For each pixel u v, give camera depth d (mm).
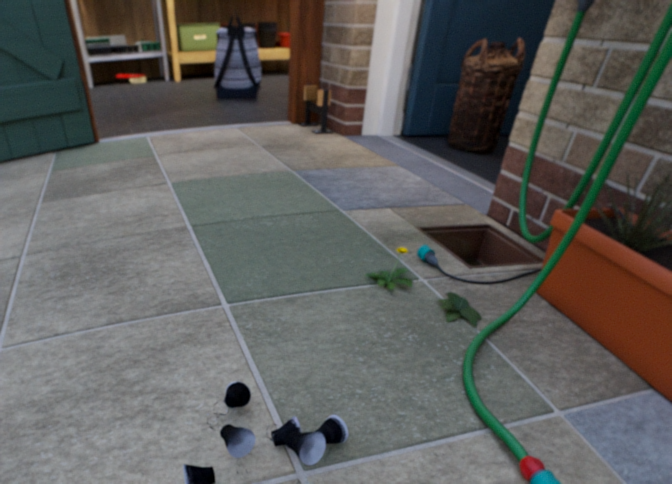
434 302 916
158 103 2833
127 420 684
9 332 860
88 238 1165
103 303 920
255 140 1926
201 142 1917
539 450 638
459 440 652
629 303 737
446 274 986
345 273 995
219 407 701
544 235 931
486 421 657
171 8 3336
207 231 1166
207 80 3761
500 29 1780
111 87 3674
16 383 751
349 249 1084
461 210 1313
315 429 668
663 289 664
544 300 940
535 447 642
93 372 764
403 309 894
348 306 898
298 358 781
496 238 1220
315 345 807
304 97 2061
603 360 794
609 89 848
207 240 1124
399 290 947
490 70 1604
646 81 549
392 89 1861
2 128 1754
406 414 689
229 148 1821
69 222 1260
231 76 2785
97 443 653
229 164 1634
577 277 832
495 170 1673
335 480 605
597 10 828
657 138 787
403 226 1199
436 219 1248
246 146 1854
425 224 1216
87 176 1600
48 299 943
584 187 795
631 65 796
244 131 2073
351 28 1687
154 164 1671
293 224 1194
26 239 1197
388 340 819
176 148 1849
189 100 2880
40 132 1836
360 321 861
